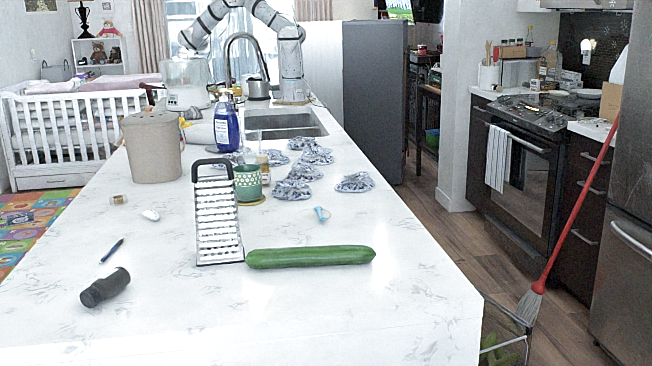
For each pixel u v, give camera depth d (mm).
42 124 4515
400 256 1214
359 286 1091
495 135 3072
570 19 3459
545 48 3628
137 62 7197
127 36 7076
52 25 6191
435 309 1021
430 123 5228
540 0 3075
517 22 3544
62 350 935
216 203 1165
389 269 1156
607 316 2141
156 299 1063
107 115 4645
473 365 1077
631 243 1891
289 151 2113
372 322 1009
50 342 931
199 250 1184
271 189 1683
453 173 3816
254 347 989
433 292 1059
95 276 1162
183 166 1957
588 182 2256
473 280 2951
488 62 3557
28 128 4507
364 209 1497
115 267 1201
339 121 4360
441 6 4699
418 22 5351
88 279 1150
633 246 1880
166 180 1782
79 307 1041
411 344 1038
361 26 4113
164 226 1421
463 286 1077
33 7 5637
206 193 1155
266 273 1155
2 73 4819
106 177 1856
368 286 1089
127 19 7011
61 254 1273
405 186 4490
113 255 1261
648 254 1802
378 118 4311
